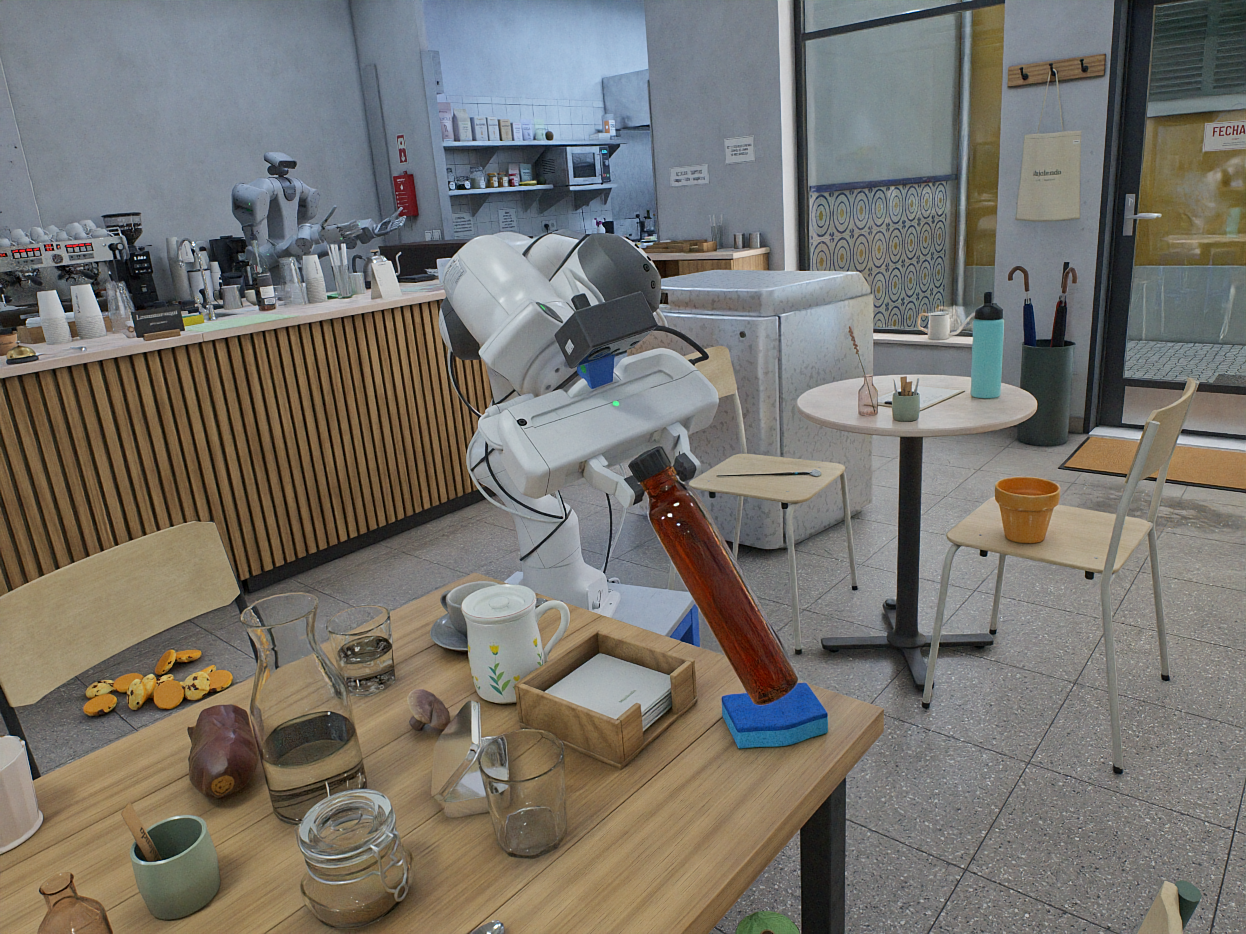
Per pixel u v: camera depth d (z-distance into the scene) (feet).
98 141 15.533
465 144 20.604
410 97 18.408
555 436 2.251
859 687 7.524
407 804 2.800
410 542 11.711
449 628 3.888
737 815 2.632
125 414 8.975
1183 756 6.283
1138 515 10.622
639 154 26.860
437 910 2.359
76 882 2.554
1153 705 6.908
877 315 19.972
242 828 2.743
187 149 16.736
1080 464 12.483
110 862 2.629
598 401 2.380
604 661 3.373
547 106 23.695
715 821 2.615
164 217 16.593
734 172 16.905
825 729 2.976
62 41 14.868
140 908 2.437
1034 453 13.237
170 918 2.379
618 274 2.699
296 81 18.214
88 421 8.712
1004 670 7.586
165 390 9.254
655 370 2.496
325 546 11.020
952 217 22.714
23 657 4.145
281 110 18.058
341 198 19.401
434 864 2.530
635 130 26.428
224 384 9.740
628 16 25.650
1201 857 5.351
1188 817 5.692
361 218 19.856
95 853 2.673
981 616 8.541
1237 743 6.364
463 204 21.995
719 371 9.163
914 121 20.135
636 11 25.883
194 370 9.460
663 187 18.098
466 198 22.041
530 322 2.262
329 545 11.085
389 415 11.523
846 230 18.249
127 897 2.482
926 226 21.457
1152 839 5.537
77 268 13.819
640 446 2.418
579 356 2.196
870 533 10.768
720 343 9.841
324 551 11.192
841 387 7.960
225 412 9.791
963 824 5.827
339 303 11.318
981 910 5.124
